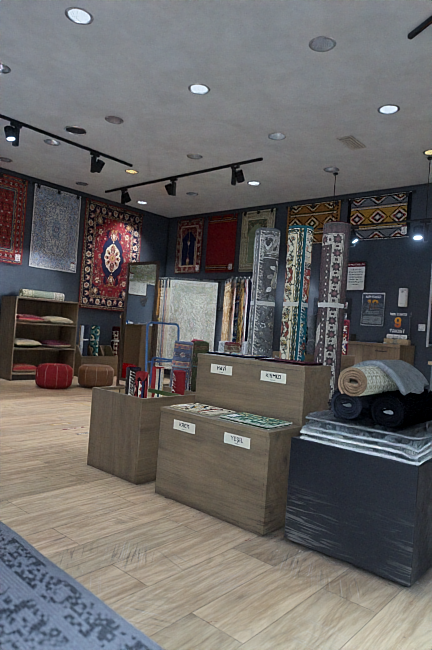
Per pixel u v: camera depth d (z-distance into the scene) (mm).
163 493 2685
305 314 2981
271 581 1852
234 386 2744
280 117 4703
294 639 1511
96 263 8261
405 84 3933
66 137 5638
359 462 2014
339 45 3472
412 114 4441
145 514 2411
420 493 1889
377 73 3801
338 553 2053
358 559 1995
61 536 2102
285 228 7717
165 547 2070
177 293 8429
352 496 2026
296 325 2951
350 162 5770
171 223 9445
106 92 4451
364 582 1897
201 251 8859
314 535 2130
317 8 3097
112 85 4310
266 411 2594
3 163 6797
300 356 2966
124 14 3301
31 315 7081
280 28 3328
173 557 1986
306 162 5879
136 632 856
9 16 3417
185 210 8776
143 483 2874
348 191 6919
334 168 6110
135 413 2877
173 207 8618
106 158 6268
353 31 3302
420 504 1896
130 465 2882
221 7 3155
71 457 3299
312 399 2521
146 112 4811
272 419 2479
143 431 2859
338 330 2795
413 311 6350
